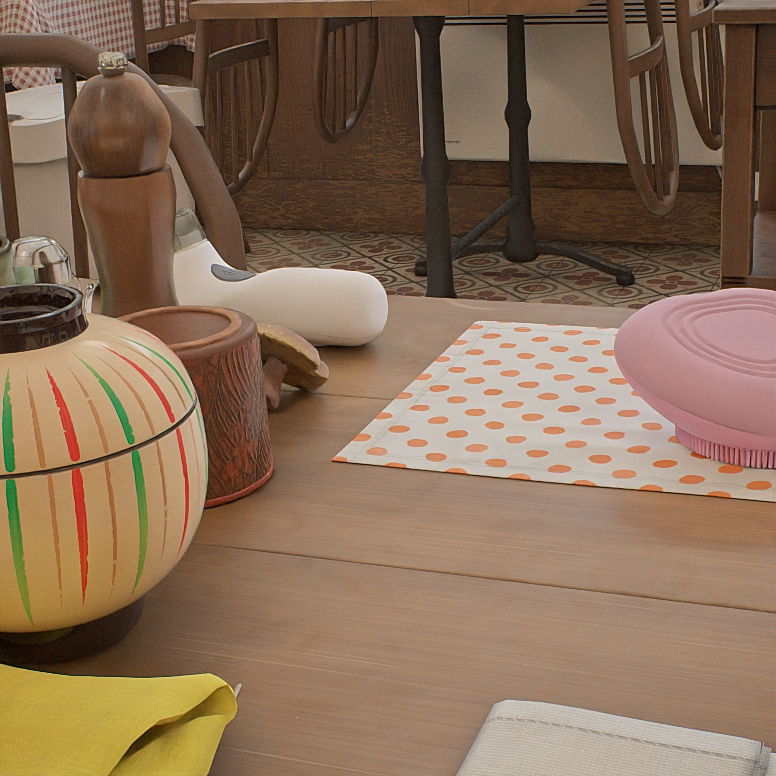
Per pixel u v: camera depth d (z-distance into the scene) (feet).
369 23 12.354
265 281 2.812
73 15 12.032
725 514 2.055
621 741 1.516
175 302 2.425
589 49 12.233
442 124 9.782
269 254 13.216
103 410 1.624
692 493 2.119
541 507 2.108
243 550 2.030
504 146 12.749
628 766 1.477
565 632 1.779
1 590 1.629
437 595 1.882
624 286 11.739
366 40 13.185
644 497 2.121
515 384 2.570
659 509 2.081
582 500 2.122
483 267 12.460
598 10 12.103
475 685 1.680
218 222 3.696
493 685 1.677
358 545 2.026
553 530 2.037
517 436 2.351
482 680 1.689
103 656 1.784
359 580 1.931
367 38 13.176
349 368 2.700
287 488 2.216
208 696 1.555
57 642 1.748
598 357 2.676
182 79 12.777
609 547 1.981
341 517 2.112
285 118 13.695
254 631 1.821
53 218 8.833
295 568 1.972
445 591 1.890
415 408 2.488
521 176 11.728
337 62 13.345
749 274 7.016
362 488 2.202
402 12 8.619
